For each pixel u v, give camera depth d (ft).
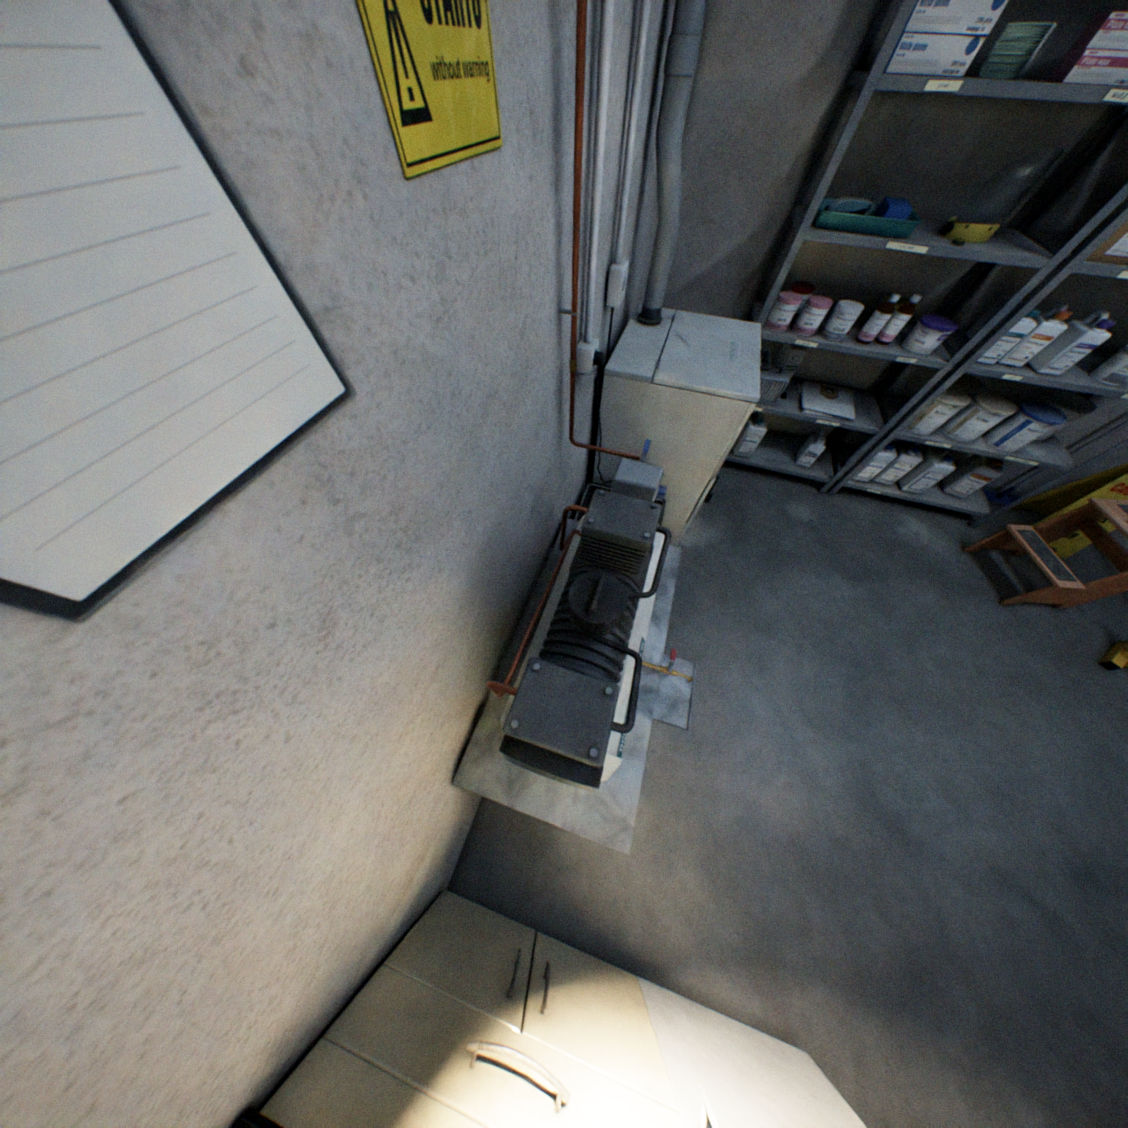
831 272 5.369
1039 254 3.882
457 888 3.727
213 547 0.684
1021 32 3.083
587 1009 2.536
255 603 0.798
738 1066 2.610
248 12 0.527
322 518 0.907
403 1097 1.575
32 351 0.423
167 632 0.650
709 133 4.607
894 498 7.238
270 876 1.094
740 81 4.208
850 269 5.278
